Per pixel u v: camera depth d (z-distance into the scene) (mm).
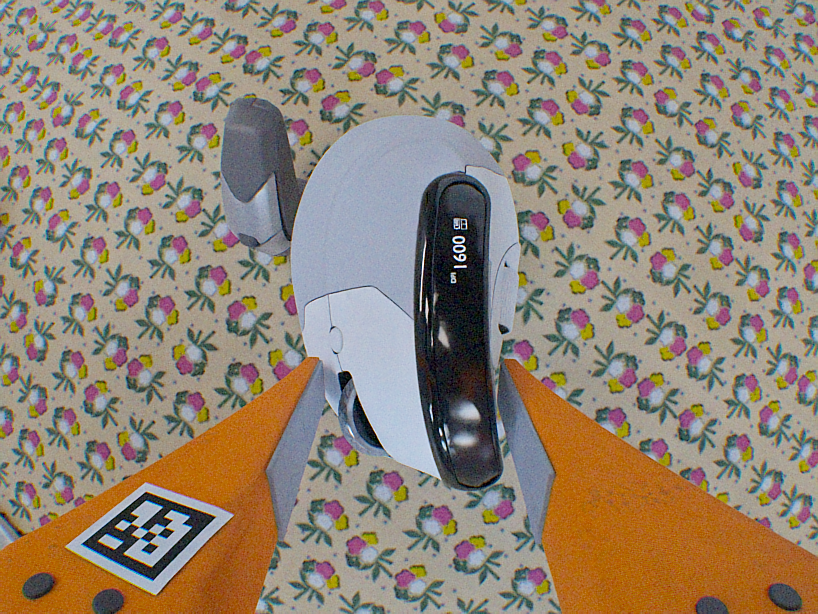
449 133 137
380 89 251
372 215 125
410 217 116
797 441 223
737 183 241
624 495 74
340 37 256
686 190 241
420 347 106
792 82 247
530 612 218
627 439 227
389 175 126
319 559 224
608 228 239
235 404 234
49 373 238
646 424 228
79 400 236
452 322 105
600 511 71
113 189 249
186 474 79
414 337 107
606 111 247
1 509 230
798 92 247
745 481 222
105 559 57
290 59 255
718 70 249
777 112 245
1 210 251
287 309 239
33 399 237
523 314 235
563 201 241
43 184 252
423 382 107
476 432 111
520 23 254
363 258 124
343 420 128
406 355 111
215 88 254
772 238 236
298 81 253
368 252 123
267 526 83
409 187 120
